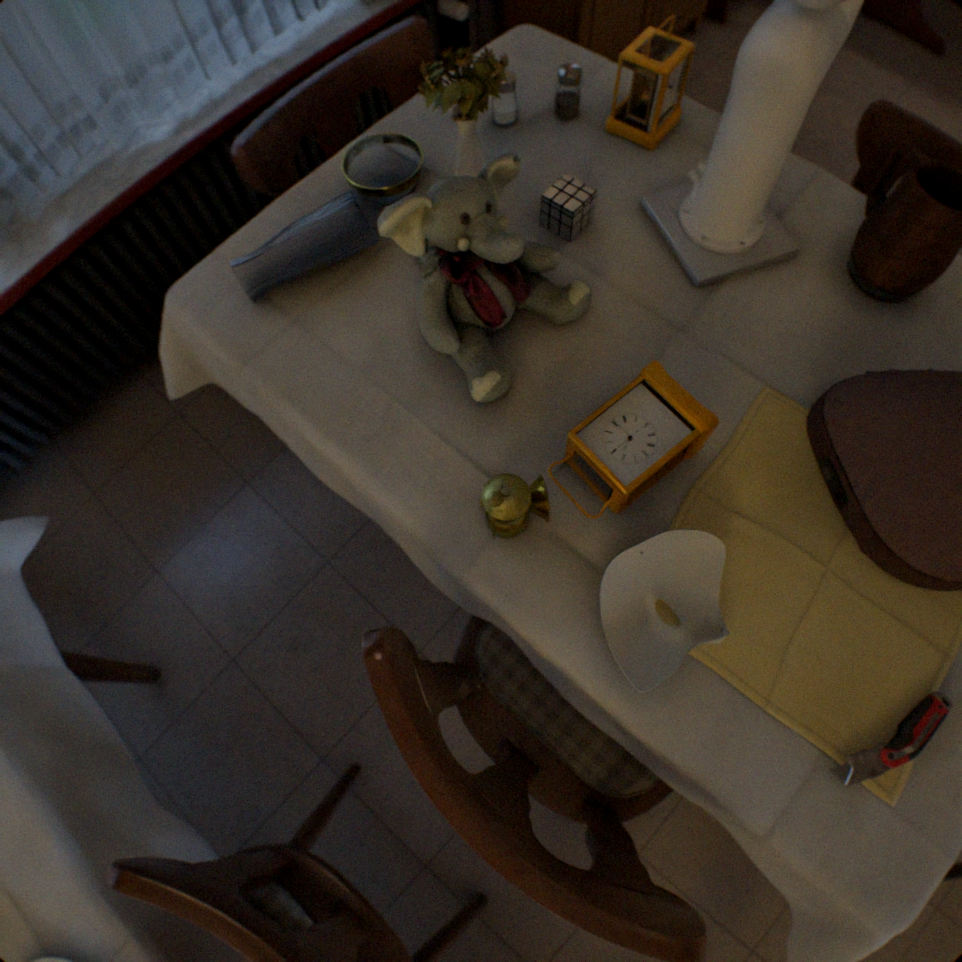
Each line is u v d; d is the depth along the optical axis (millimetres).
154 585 1466
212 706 1352
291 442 888
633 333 778
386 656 579
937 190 683
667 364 758
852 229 826
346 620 1409
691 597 648
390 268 839
